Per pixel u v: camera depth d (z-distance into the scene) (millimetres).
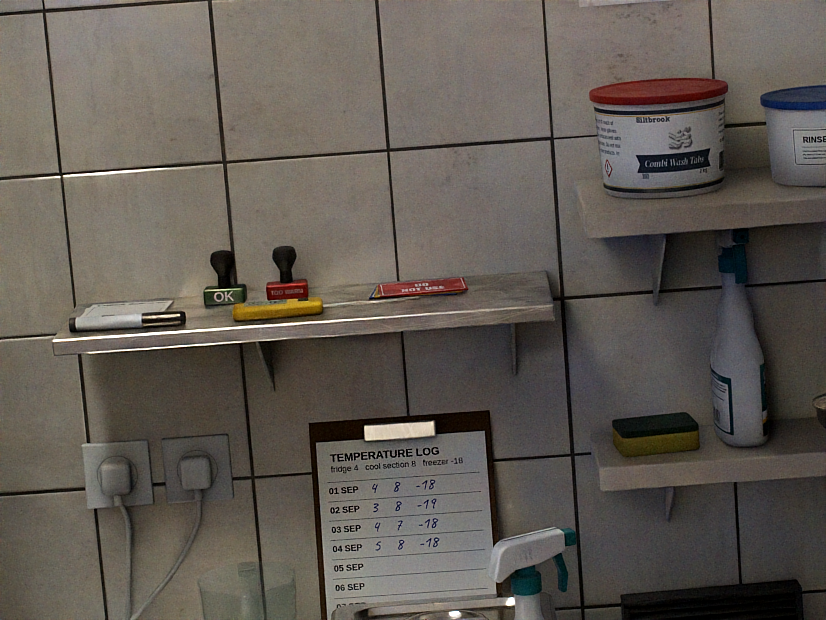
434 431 2999
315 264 2982
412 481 3003
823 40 2929
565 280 2985
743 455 2868
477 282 2937
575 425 3018
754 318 2992
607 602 3060
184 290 2988
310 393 3012
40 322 2996
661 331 2996
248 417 3019
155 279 2986
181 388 3011
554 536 2595
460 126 2950
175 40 2932
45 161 2959
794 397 3010
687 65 2935
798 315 2991
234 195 2967
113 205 2969
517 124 2949
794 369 3004
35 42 2933
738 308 2894
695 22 2926
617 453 2916
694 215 2724
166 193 2966
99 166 2960
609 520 3040
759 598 2944
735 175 2902
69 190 2966
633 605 2933
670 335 2996
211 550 3049
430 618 2881
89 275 2985
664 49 2932
